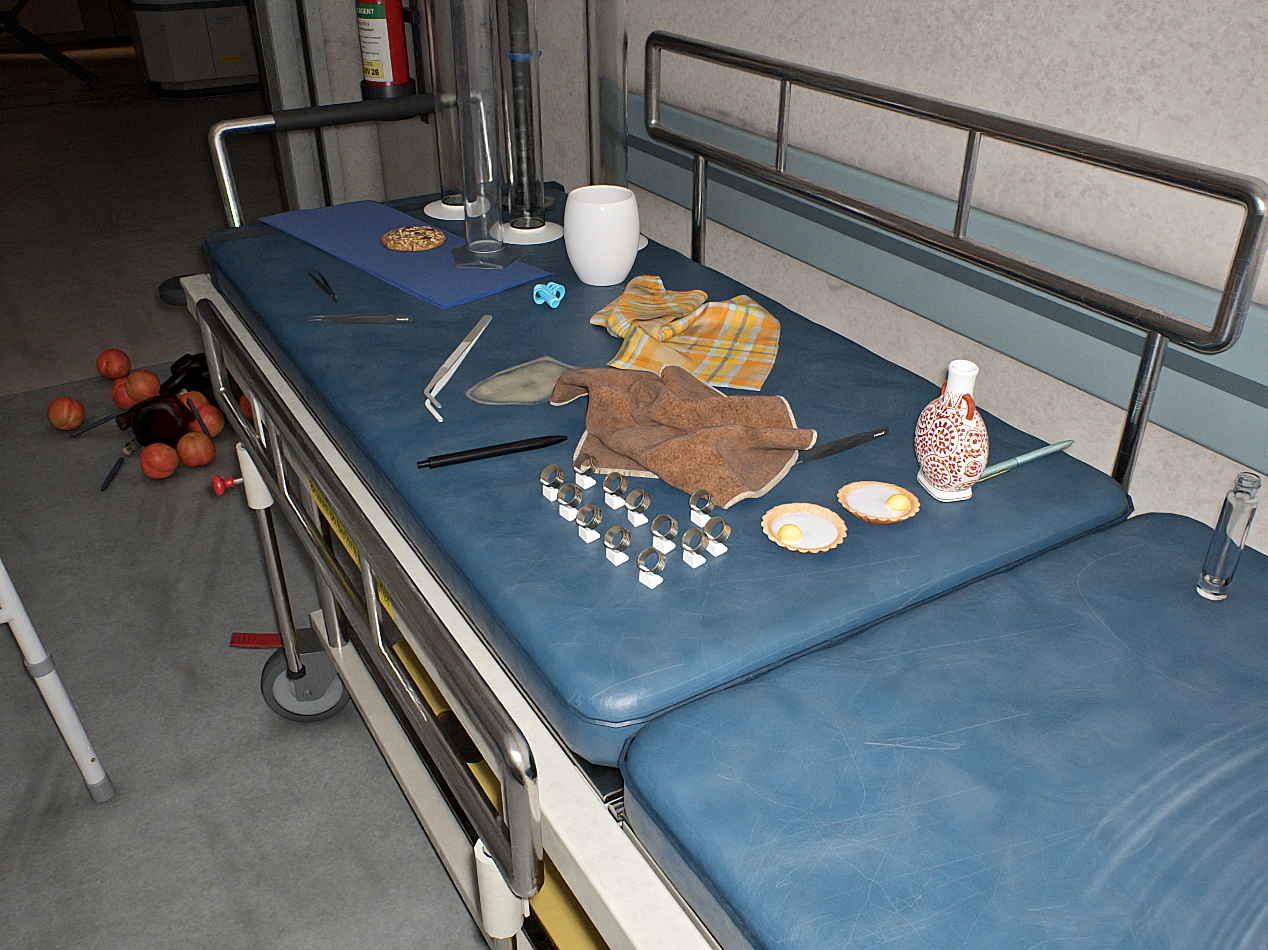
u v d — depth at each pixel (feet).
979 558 2.898
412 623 2.693
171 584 7.108
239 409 4.602
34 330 10.779
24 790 5.572
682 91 5.595
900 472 3.247
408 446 3.395
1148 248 3.551
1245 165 3.205
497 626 2.778
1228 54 3.161
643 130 5.881
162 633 6.671
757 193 5.156
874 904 1.939
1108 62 3.497
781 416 3.418
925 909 1.927
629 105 5.937
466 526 3.006
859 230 4.613
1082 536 3.001
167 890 5.041
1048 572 2.807
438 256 4.898
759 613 2.677
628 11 5.829
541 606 2.690
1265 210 2.828
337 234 5.168
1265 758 2.238
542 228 5.150
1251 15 3.076
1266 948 1.855
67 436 8.868
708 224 5.713
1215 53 3.193
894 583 2.782
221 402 4.675
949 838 2.063
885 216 4.038
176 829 5.352
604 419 3.374
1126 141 3.516
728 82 5.243
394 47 8.273
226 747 5.834
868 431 3.470
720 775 2.204
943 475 3.036
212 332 4.350
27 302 11.430
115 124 18.520
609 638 2.580
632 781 2.271
